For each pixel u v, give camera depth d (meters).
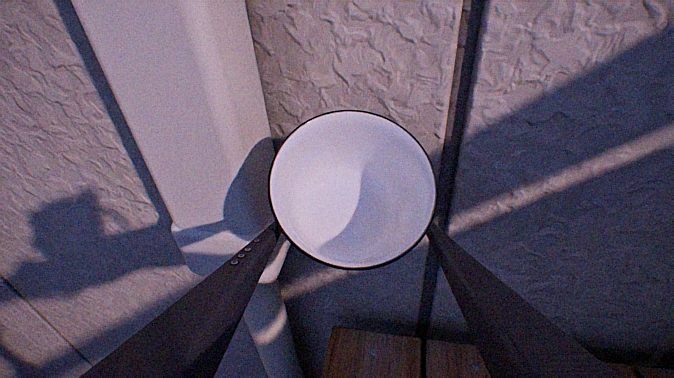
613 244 0.264
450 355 0.316
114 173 0.319
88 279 0.454
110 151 0.302
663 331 0.314
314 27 0.208
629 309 0.304
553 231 0.267
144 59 0.176
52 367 0.733
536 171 0.239
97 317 0.523
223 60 0.180
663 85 0.191
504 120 0.221
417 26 0.197
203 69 0.174
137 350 0.080
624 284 0.287
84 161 0.316
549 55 0.193
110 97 0.267
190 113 0.191
